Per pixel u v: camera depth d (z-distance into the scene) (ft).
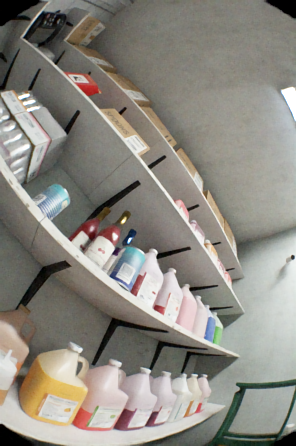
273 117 2.523
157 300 1.788
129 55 2.490
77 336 1.593
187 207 3.543
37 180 1.858
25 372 0.773
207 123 3.427
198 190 3.161
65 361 0.746
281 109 2.249
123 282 1.071
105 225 2.639
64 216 2.094
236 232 5.409
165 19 1.316
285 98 1.965
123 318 1.788
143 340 2.345
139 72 2.876
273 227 4.614
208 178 4.507
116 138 1.648
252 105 2.589
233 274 4.547
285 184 3.524
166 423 0.792
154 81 3.001
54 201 1.038
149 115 2.787
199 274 2.869
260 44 1.098
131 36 1.949
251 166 3.715
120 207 2.396
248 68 1.883
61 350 0.866
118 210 2.456
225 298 3.213
